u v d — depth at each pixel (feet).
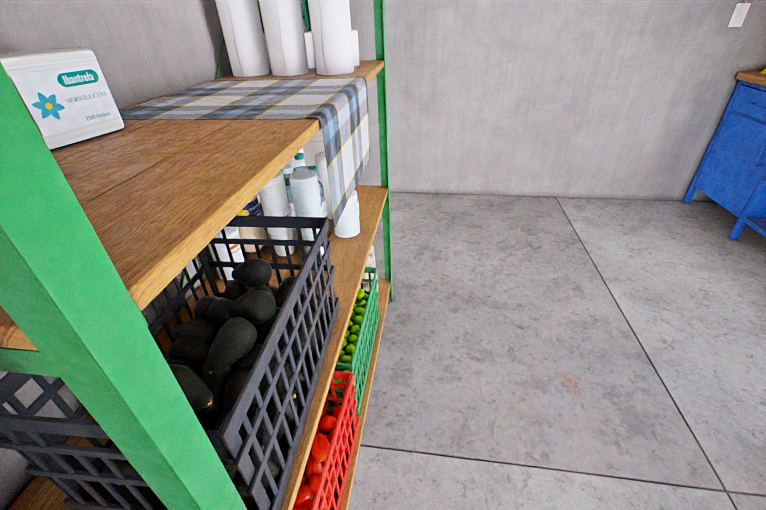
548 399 4.473
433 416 4.345
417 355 5.117
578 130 8.181
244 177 1.310
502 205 8.798
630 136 8.095
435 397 4.556
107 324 0.721
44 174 0.592
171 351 2.228
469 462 3.892
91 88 1.749
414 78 8.075
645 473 3.742
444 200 9.129
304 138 1.785
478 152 8.779
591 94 7.750
